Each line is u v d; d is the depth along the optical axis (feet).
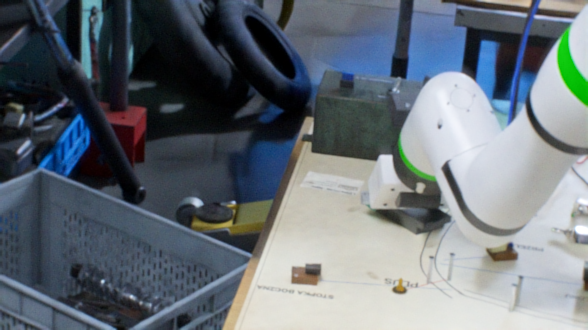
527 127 5.538
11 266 10.316
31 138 12.142
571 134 5.341
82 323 8.532
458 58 17.136
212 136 14.496
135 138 13.289
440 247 6.886
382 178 6.758
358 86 7.777
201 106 15.190
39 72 13.642
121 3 13.040
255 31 15.784
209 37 14.953
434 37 17.764
